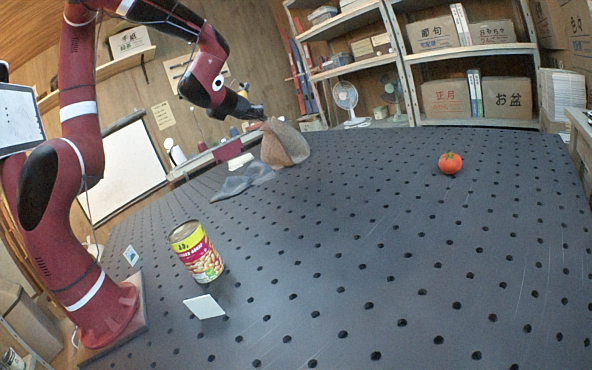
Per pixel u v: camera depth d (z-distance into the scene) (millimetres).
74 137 312
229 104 618
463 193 368
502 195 309
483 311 169
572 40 272
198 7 1753
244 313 300
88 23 291
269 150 841
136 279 434
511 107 861
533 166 322
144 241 661
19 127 193
